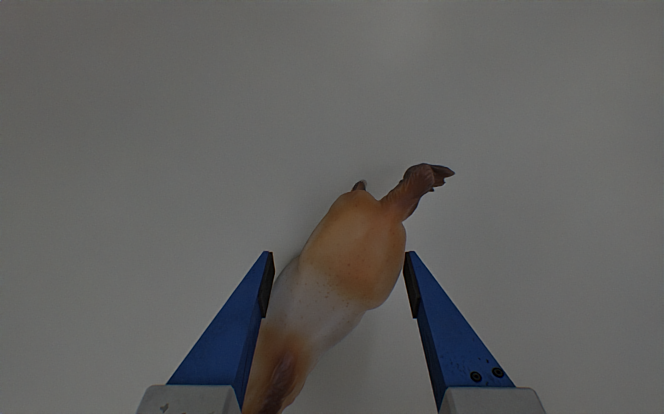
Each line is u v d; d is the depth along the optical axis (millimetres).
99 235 398
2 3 485
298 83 449
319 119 436
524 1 482
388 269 167
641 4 479
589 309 374
